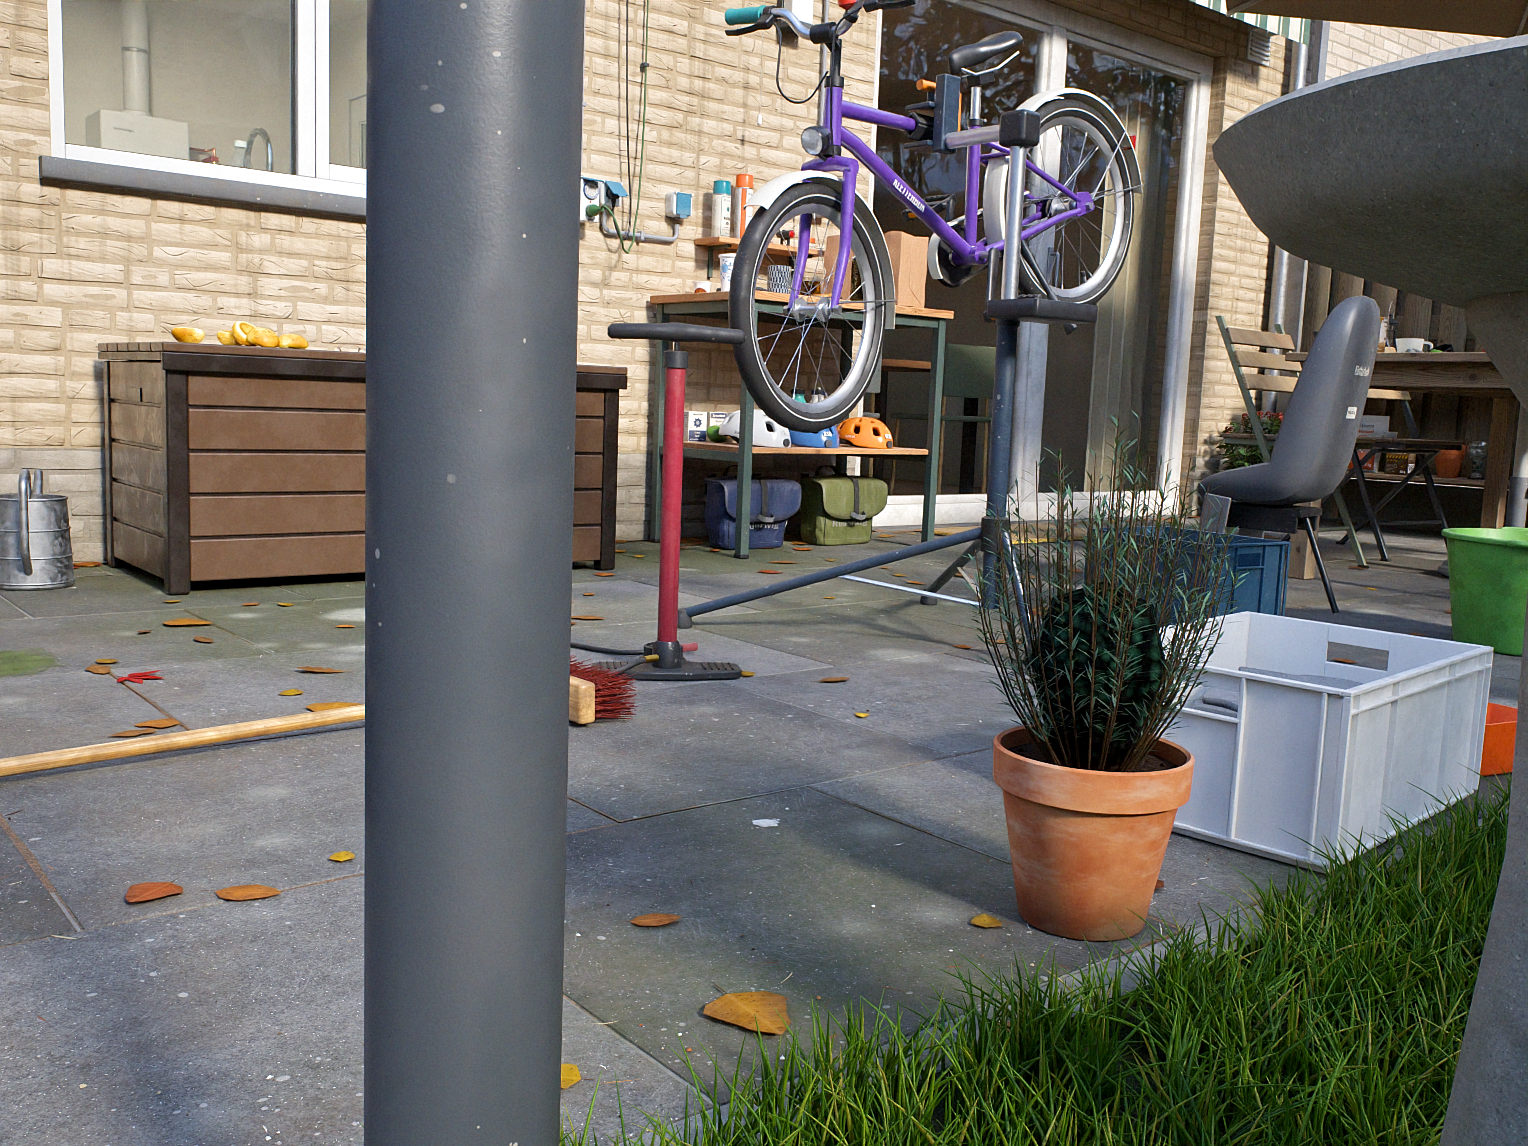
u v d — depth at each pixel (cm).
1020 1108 92.7
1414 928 133.7
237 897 134.8
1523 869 68.3
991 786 186.5
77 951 121.5
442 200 45.0
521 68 45.2
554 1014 51.7
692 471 491.0
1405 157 55.1
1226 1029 108.1
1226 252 687.8
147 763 181.2
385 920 49.0
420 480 46.4
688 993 118.2
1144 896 133.6
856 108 278.0
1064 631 132.2
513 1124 50.2
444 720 47.3
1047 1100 95.7
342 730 202.4
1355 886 142.2
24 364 350.1
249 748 190.5
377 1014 49.8
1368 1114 94.4
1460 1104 71.0
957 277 311.9
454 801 47.7
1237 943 129.3
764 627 308.4
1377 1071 95.2
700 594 355.5
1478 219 55.9
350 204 395.0
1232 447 686.9
